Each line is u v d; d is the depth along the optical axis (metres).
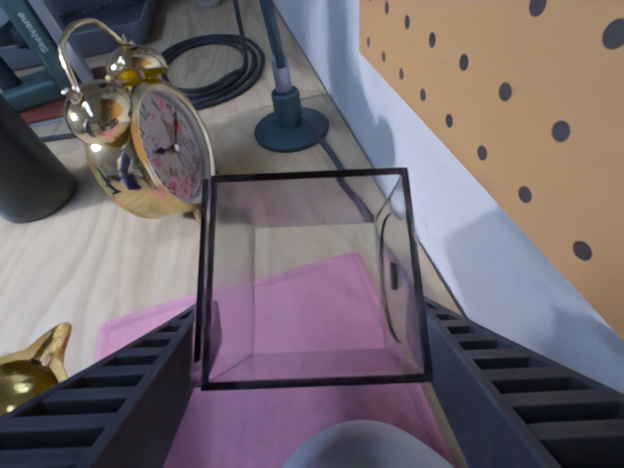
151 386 0.080
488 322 0.199
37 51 0.428
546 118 0.095
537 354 0.086
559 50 0.086
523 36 0.096
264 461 0.176
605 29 0.074
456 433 0.089
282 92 0.342
